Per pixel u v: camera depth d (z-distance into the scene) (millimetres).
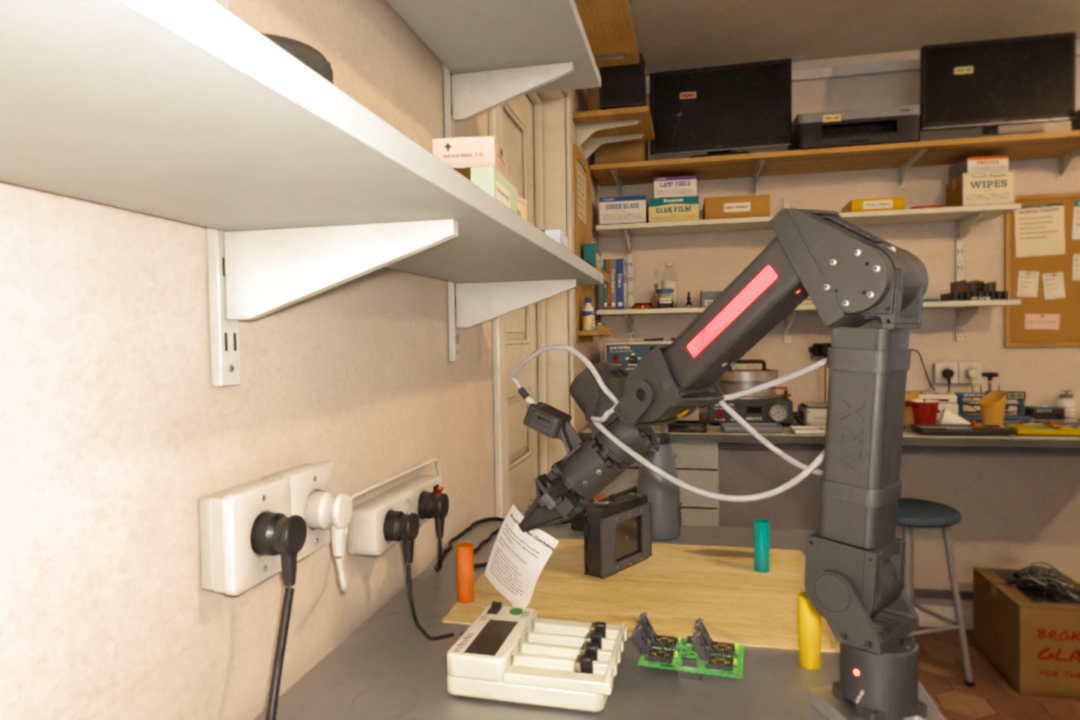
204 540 578
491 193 699
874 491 573
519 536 864
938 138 2817
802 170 2872
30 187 417
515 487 2043
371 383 897
